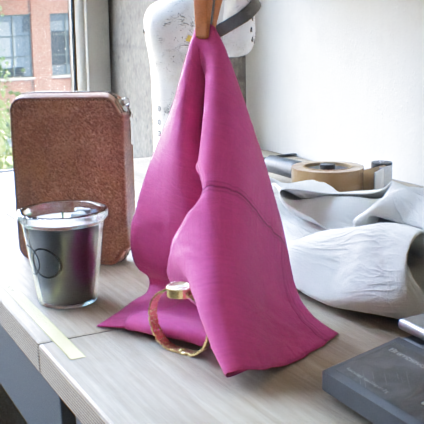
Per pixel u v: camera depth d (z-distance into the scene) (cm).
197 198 70.6
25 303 81.1
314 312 77.3
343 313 76.8
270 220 72.4
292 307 72.6
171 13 123.6
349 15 150.4
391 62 141.8
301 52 165.7
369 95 148.3
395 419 51.2
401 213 88.1
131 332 73.1
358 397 54.8
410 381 54.8
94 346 69.9
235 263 63.8
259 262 68.9
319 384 61.5
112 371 64.6
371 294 72.7
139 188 139.5
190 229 65.5
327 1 155.7
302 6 163.3
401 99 140.7
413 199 88.0
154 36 124.4
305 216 95.6
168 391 60.9
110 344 70.3
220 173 65.4
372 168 123.7
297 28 165.8
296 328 69.8
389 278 71.6
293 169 124.4
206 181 65.6
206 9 66.1
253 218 68.2
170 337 70.0
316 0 158.8
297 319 71.3
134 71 192.1
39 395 81.7
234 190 65.7
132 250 78.0
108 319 75.7
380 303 71.8
